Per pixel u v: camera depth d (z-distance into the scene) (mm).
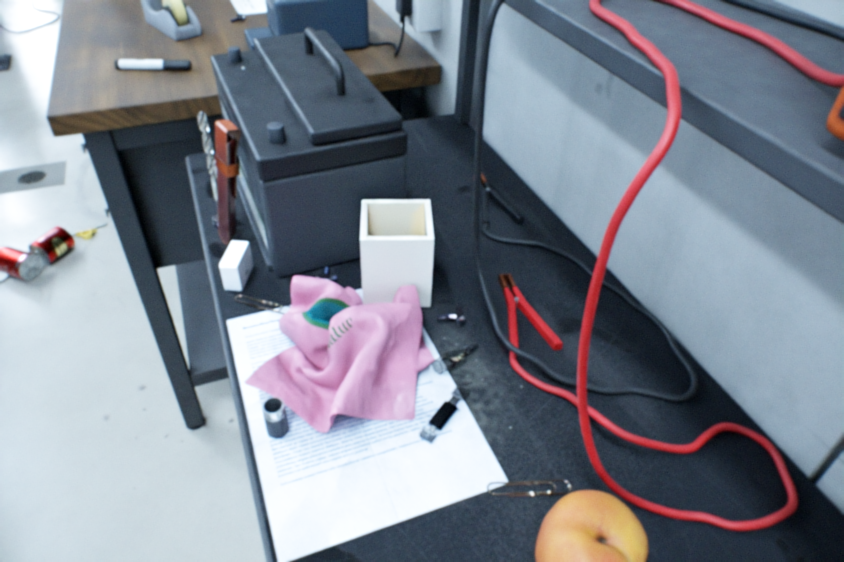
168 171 1196
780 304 579
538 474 571
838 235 511
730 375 659
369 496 550
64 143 2722
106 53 1190
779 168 321
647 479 569
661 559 513
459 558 510
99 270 2074
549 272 794
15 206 2347
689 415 626
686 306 700
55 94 1047
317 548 513
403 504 544
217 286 759
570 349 692
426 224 699
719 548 521
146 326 1879
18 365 1751
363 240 670
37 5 4129
